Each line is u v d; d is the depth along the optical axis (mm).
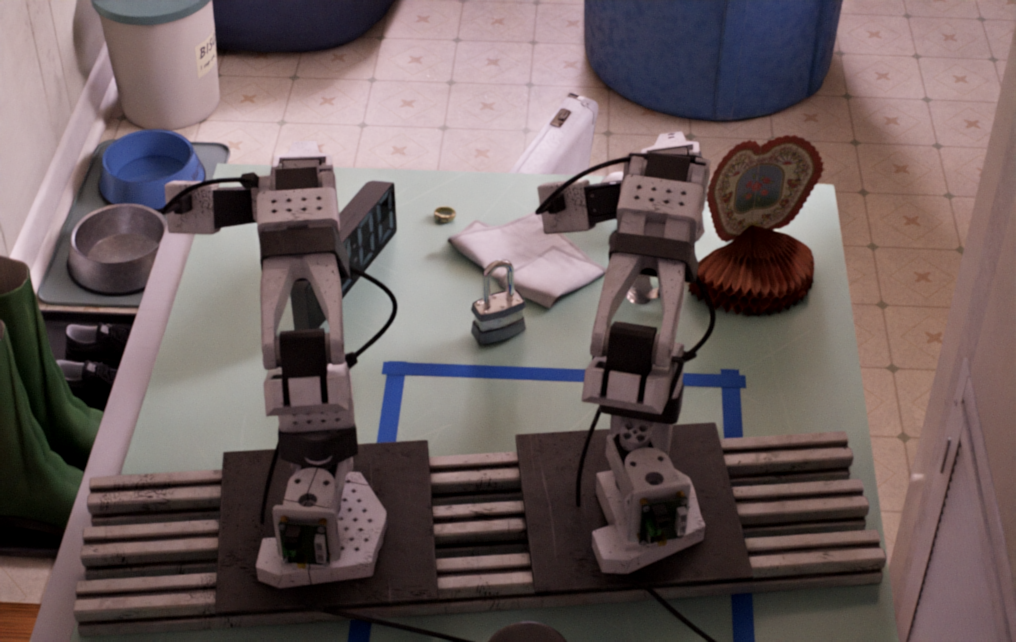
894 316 2733
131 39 2976
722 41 2989
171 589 1211
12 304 2238
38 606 2281
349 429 1204
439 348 1444
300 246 1104
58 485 2321
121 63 3032
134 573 1247
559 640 886
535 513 1255
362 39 3355
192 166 2951
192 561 1250
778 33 3011
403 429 1371
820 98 3202
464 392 1404
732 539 1236
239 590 1199
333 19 3231
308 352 1061
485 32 3374
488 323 1432
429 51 3322
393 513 1255
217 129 3123
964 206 2952
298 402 1055
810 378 1417
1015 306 1497
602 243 1551
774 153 1432
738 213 1462
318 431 1213
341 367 1101
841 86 3233
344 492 1250
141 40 2973
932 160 3054
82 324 2709
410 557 1223
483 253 1525
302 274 1119
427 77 3252
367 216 1493
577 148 2539
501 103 3186
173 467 1339
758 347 1445
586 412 1386
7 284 2311
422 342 1450
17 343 2283
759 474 1317
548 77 3253
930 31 3384
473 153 3066
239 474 1284
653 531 1166
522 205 1594
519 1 3464
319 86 3229
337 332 1068
